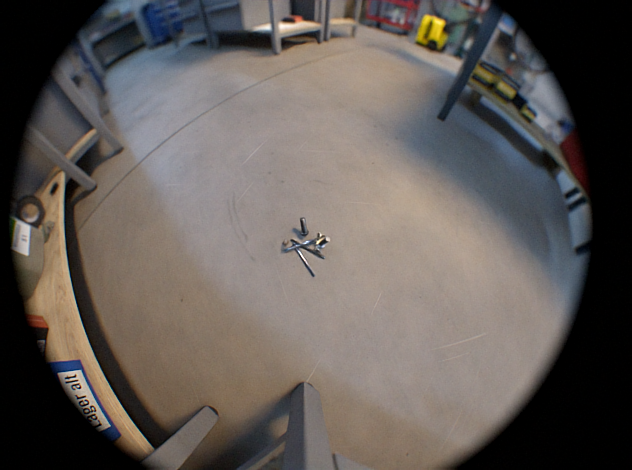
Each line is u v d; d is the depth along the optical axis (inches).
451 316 12.67
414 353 11.62
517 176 20.81
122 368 10.03
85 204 18.53
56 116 10.88
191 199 18.23
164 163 20.92
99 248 15.47
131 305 13.04
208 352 11.91
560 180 22.18
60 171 13.39
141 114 28.53
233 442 8.28
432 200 18.05
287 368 11.62
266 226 16.81
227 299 13.95
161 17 57.07
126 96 36.36
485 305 12.64
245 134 22.56
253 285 14.51
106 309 12.47
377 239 16.18
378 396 10.24
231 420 9.31
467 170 20.41
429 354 11.41
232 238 16.31
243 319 13.28
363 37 53.43
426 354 11.45
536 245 14.93
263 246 15.99
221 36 60.24
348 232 16.51
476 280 13.89
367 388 10.65
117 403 4.83
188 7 34.62
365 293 14.14
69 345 5.40
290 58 36.51
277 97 26.80
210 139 22.46
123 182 19.91
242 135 22.49
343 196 18.17
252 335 12.74
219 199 18.15
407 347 11.92
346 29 61.27
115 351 10.68
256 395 10.52
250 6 30.32
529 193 19.20
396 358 11.59
